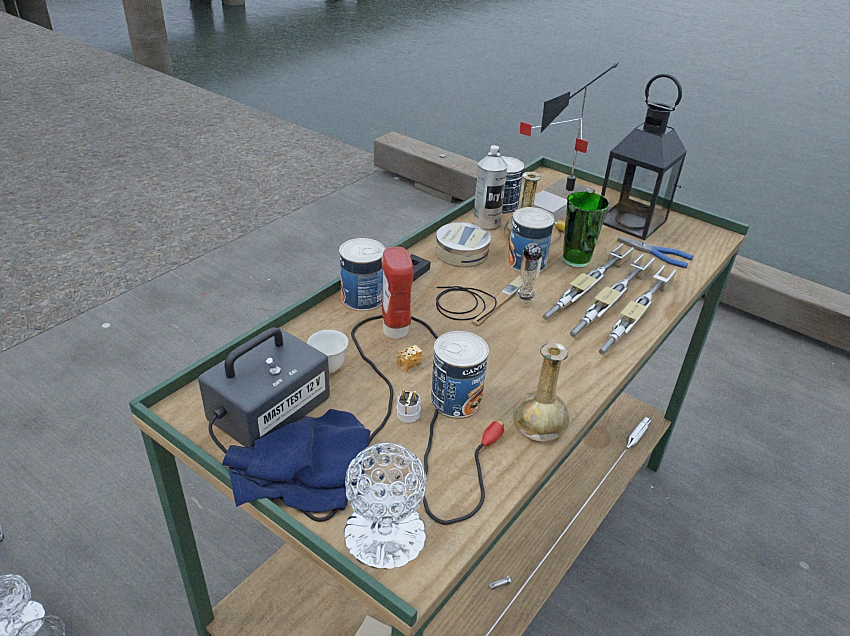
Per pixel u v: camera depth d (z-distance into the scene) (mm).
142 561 1872
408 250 1584
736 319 2882
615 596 1858
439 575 937
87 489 2049
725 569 1940
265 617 1533
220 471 1026
